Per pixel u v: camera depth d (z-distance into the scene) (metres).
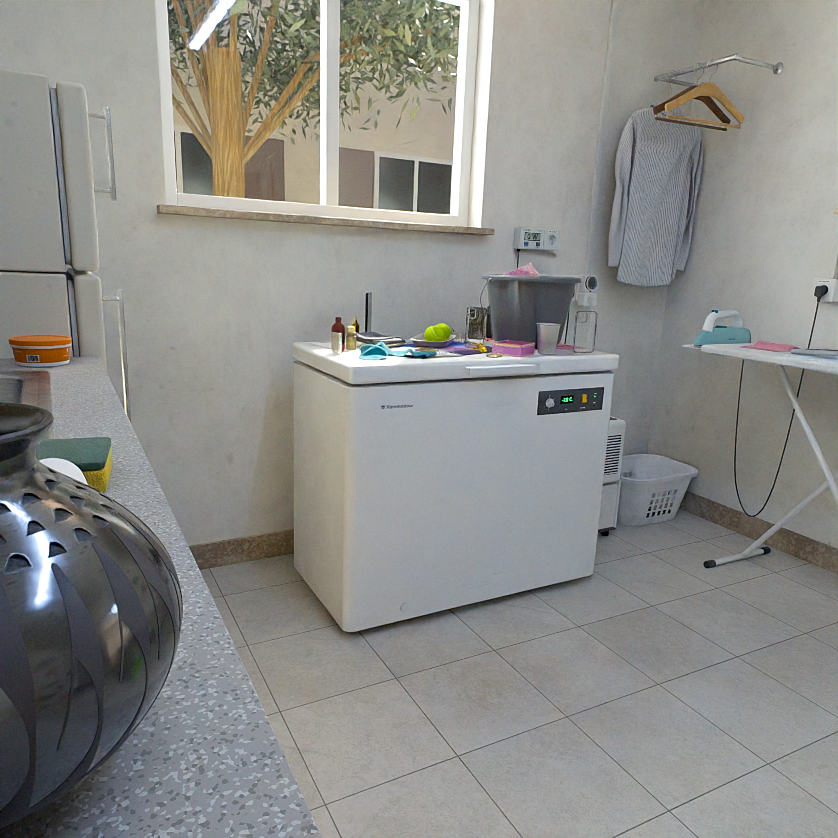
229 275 2.297
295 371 2.263
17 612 0.226
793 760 1.634
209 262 2.257
